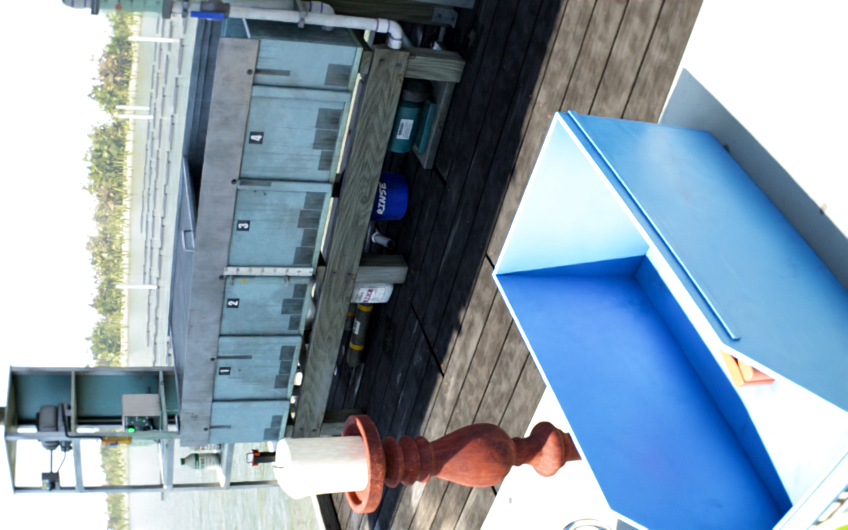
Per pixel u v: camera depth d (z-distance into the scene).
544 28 2.504
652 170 0.505
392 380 3.736
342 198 3.254
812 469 0.474
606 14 2.187
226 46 2.716
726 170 0.537
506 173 2.742
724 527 0.476
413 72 3.011
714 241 0.458
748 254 0.458
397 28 2.897
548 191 0.575
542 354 0.560
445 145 3.216
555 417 0.779
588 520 0.637
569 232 0.607
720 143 0.569
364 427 0.581
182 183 3.848
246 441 3.918
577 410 0.526
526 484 0.827
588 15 2.271
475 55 2.968
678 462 0.511
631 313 0.620
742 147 0.547
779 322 0.413
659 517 0.472
